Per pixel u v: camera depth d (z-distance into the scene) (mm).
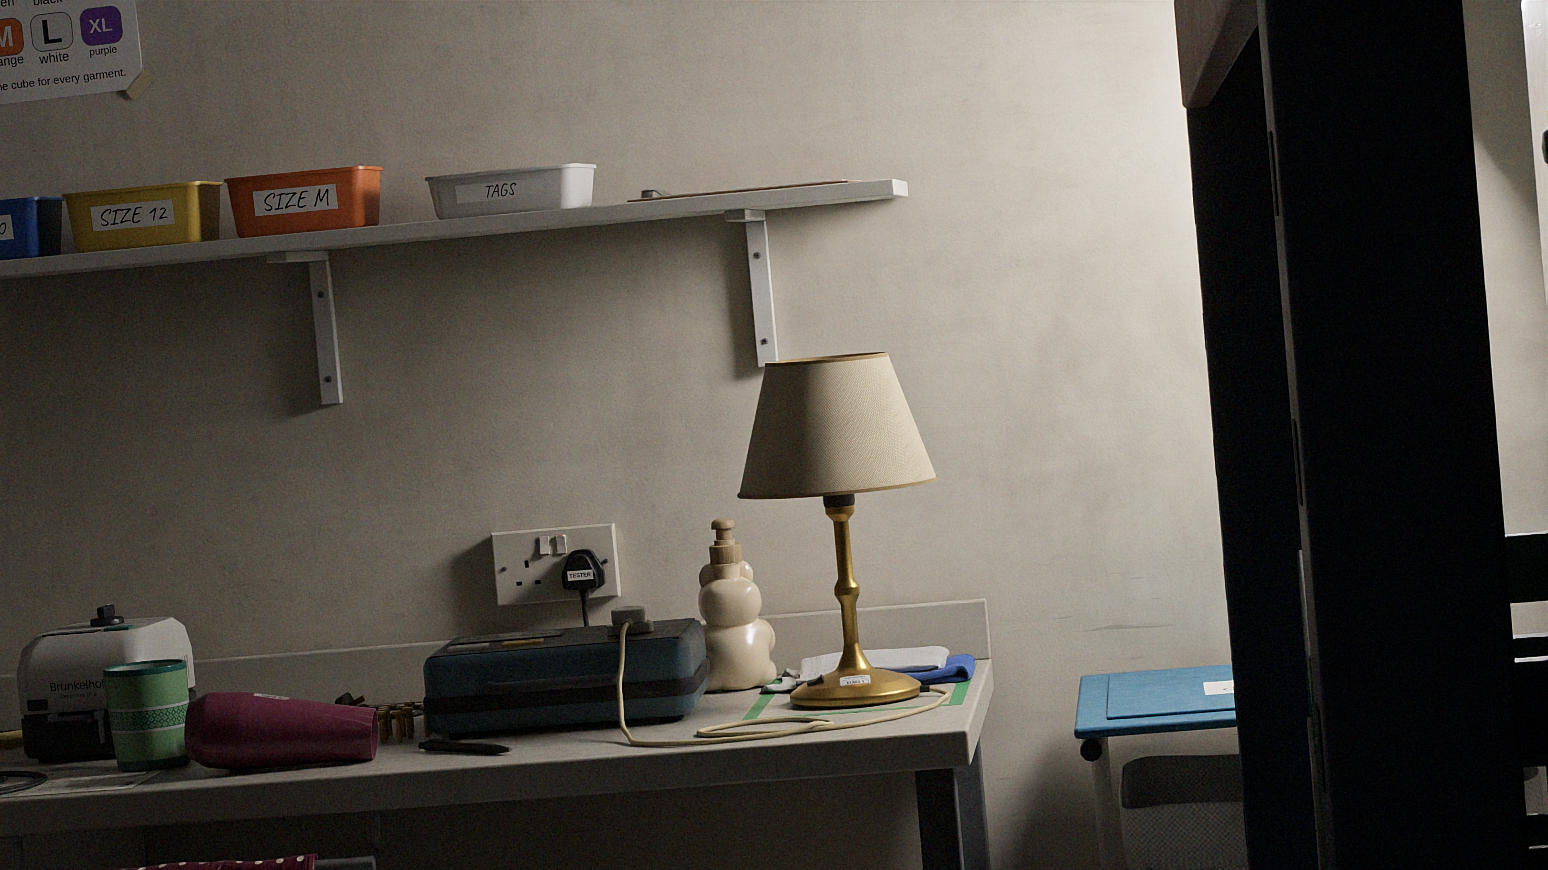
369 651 4178
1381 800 656
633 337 4147
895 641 4114
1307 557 669
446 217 3976
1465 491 651
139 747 3753
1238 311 1526
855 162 4110
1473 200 649
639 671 3772
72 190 4206
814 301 4123
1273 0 650
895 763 3535
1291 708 1533
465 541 4181
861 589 4137
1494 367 4048
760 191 3878
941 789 3572
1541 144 3040
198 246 3945
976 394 4110
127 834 4167
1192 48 1214
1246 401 1528
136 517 4220
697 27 4120
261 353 4194
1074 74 4078
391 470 4185
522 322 4160
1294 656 1532
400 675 4176
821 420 3740
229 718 3661
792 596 4145
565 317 4154
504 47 4144
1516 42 4026
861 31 4101
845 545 3822
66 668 3896
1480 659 653
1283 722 1534
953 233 4103
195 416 4206
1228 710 3673
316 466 4194
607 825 4183
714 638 4000
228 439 4203
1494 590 652
